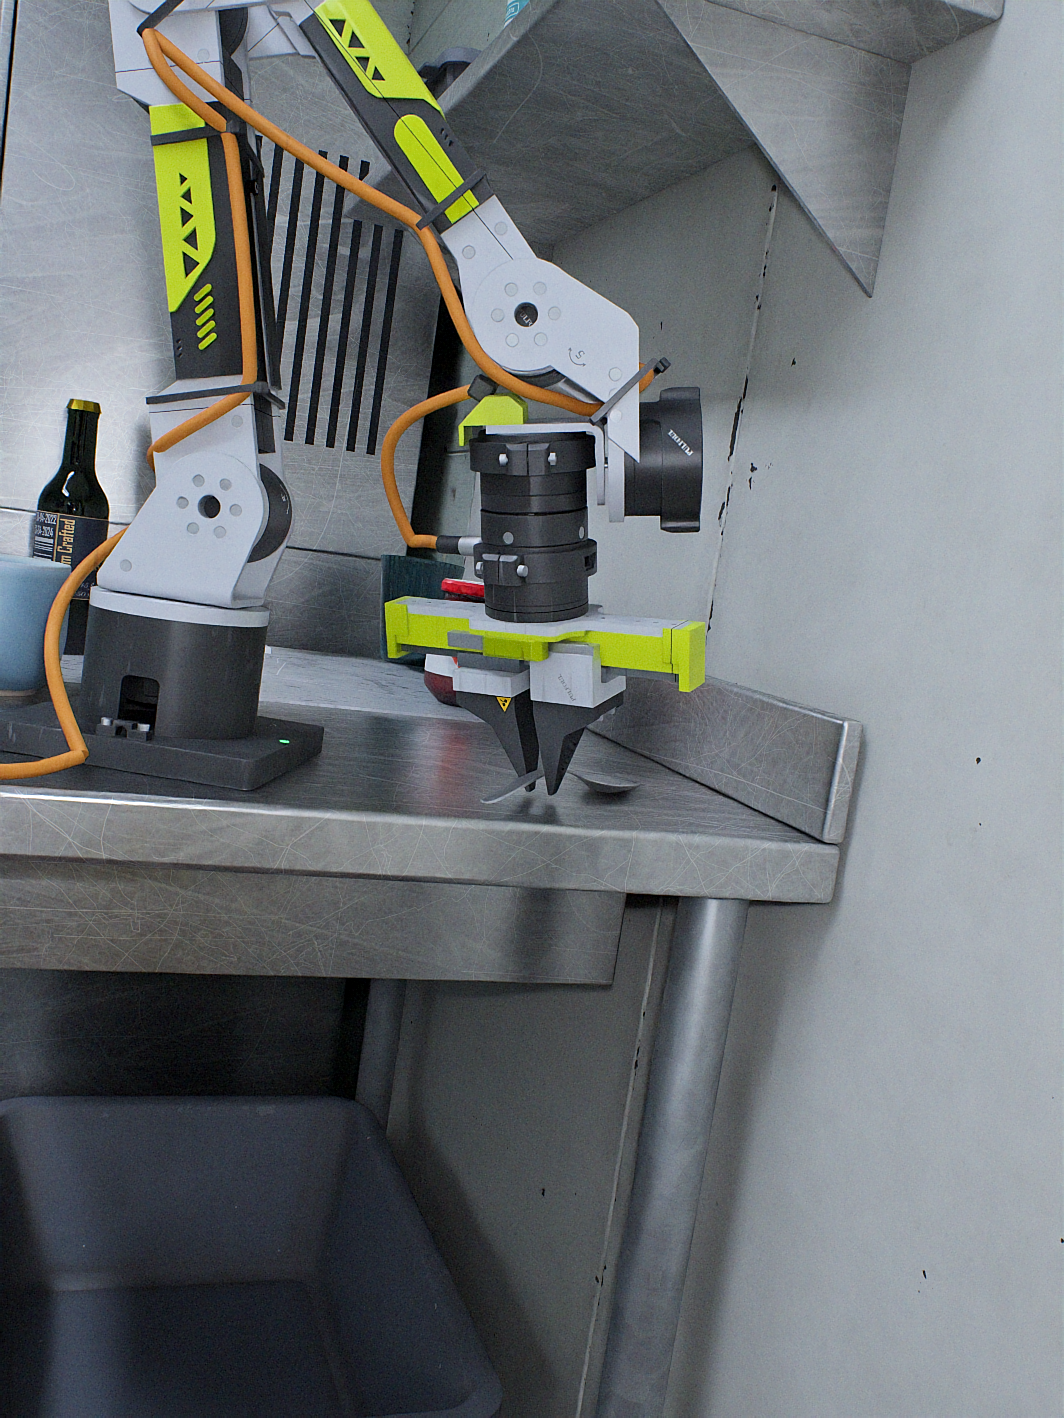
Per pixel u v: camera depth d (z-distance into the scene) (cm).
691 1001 74.2
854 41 72.3
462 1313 102.1
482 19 165.1
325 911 82.0
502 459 64.4
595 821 68.9
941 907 64.9
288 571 150.7
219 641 67.0
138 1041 154.1
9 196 135.3
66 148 136.3
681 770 88.8
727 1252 80.9
